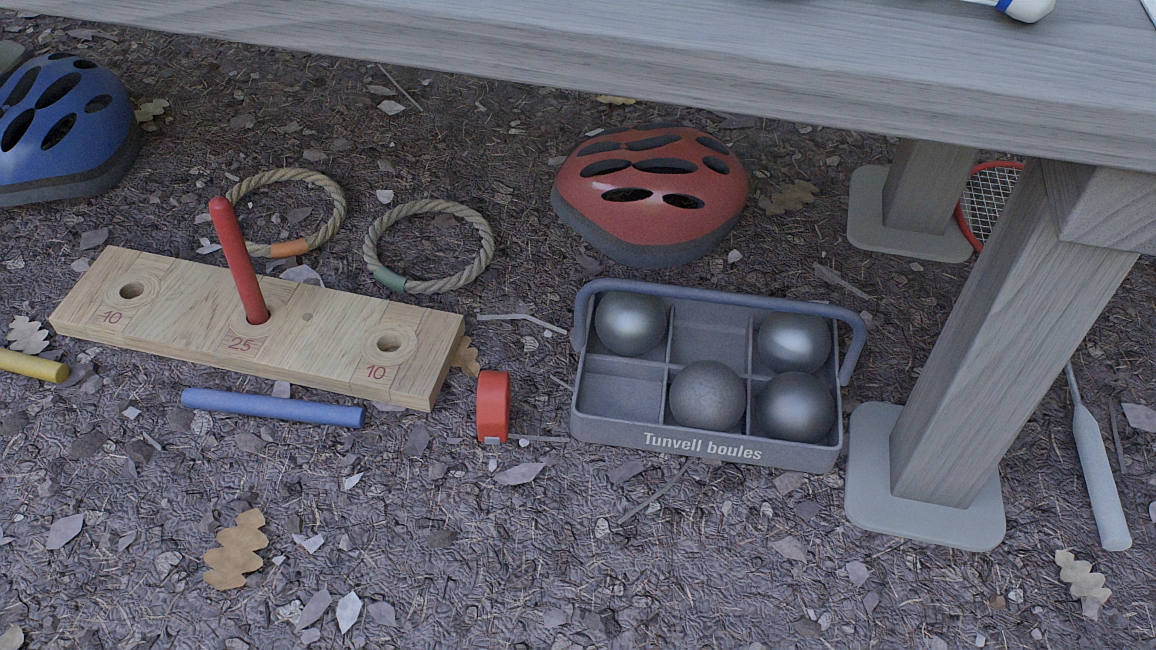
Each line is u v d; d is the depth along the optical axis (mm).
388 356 913
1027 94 476
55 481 836
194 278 973
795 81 495
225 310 946
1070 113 478
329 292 967
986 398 729
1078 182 544
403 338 929
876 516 838
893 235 1084
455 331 938
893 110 497
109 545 799
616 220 1007
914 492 841
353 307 955
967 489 822
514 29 504
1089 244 559
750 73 496
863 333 833
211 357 915
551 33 501
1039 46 501
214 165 1130
